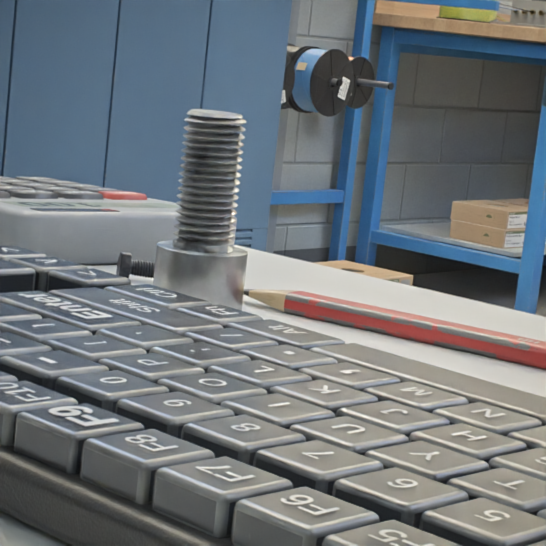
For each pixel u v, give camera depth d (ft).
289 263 2.069
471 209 16.321
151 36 11.873
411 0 15.357
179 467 0.858
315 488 0.878
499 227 16.117
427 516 0.825
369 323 1.652
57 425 0.916
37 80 11.108
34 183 2.178
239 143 1.651
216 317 1.295
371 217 16.816
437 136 17.968
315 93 14.769
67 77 11.315
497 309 1.883
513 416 1.059
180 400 1.002
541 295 17.609
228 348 1.190
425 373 1.165
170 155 12.274
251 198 13.104
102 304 1.298
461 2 14.980
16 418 0.939
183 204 1.649
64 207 1.918
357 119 16.405
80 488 0.885
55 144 11.349
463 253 16.089
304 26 15.825
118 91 11.723
